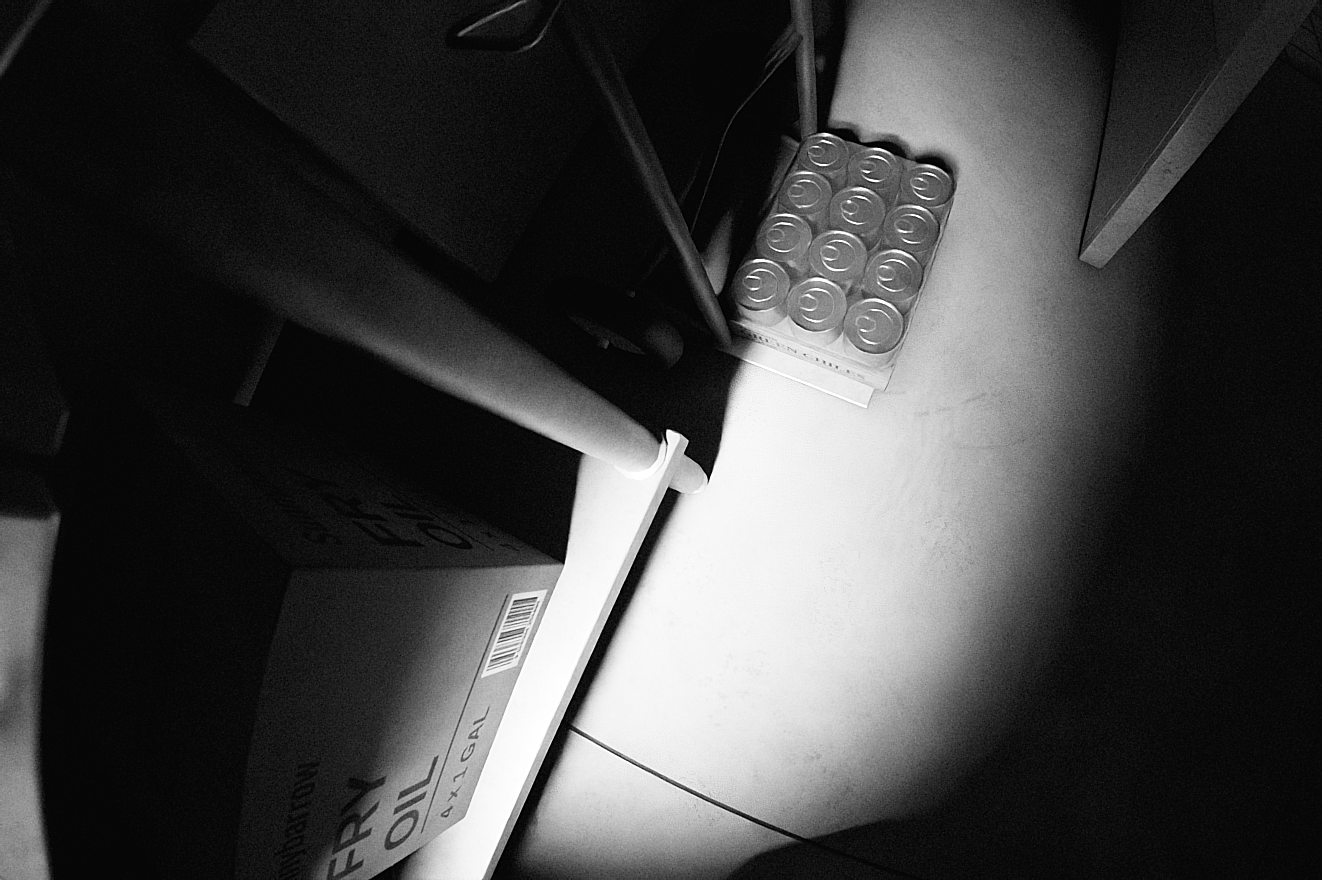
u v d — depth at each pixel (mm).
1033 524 681
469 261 818
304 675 223
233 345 618
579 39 271
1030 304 747
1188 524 637
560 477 523
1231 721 552
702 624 723
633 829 667
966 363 744
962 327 756
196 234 99
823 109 875
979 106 834
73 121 56
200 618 208
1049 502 684
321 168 647
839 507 730
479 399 253
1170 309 707
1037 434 706
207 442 274
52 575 386
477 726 431
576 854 667
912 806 620
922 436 733
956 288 770
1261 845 475
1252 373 660
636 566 754
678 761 683
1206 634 595
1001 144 811
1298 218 690
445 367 215
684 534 754
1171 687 589
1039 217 773
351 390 591
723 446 772
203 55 348
